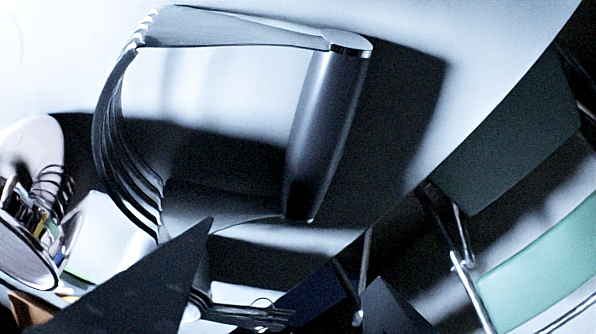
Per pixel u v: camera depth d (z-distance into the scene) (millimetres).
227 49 165
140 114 189
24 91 168
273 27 149
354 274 838
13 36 140
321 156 177
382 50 168
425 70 175
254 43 128
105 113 137
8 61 151
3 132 142
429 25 157
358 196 239
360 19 156
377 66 174
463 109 192
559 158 937
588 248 395
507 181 607
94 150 136
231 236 266
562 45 458
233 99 185
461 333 1019
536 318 775
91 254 292
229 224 202
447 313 1127
